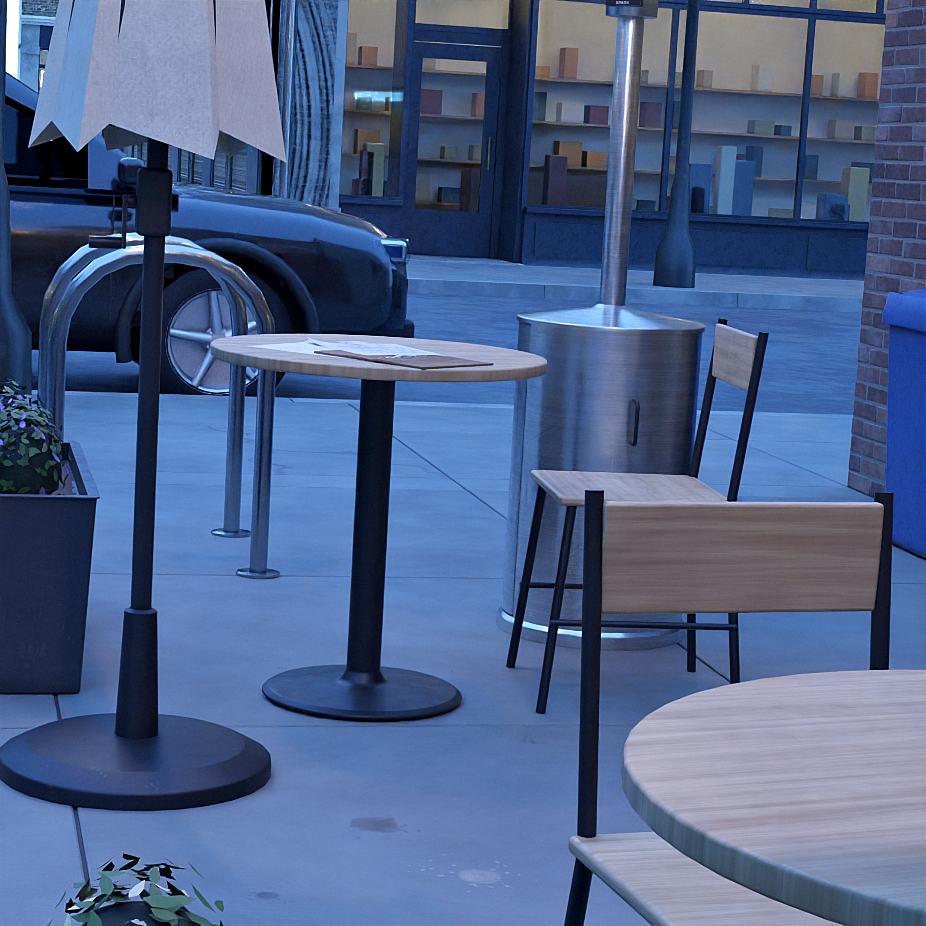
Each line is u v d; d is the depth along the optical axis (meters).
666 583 2.323
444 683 4.744
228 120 3.769
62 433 5.735
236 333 6.393
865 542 2.389
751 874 1.378
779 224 23.321
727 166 23.418
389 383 4.560
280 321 10.135
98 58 3.699
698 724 1.685
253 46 3.830
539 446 5.265
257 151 24.175
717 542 2.334
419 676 4.785
